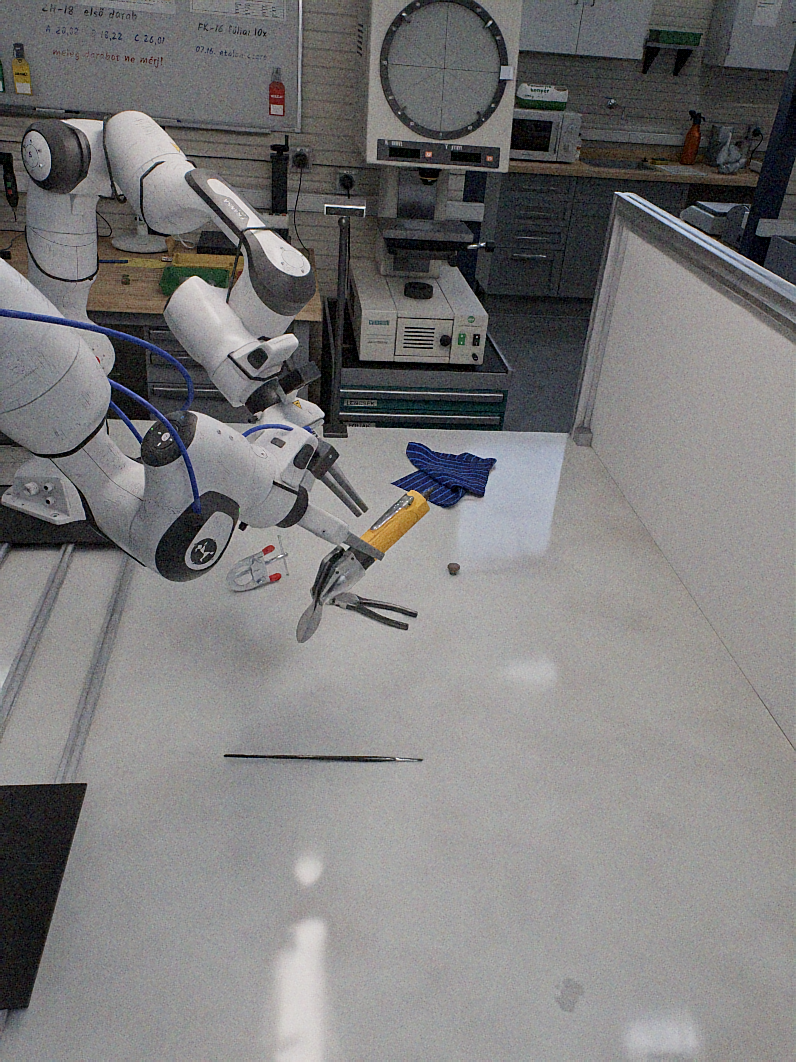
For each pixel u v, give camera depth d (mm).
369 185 3140
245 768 1231
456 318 2647
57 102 2892
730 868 1153
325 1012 947
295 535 1774
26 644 1395
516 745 1312
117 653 1420
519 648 1515
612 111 5645
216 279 2687
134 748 1247
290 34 2870
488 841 1157
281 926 1029
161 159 1305
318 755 1252
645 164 5574
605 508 1980
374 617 1546
